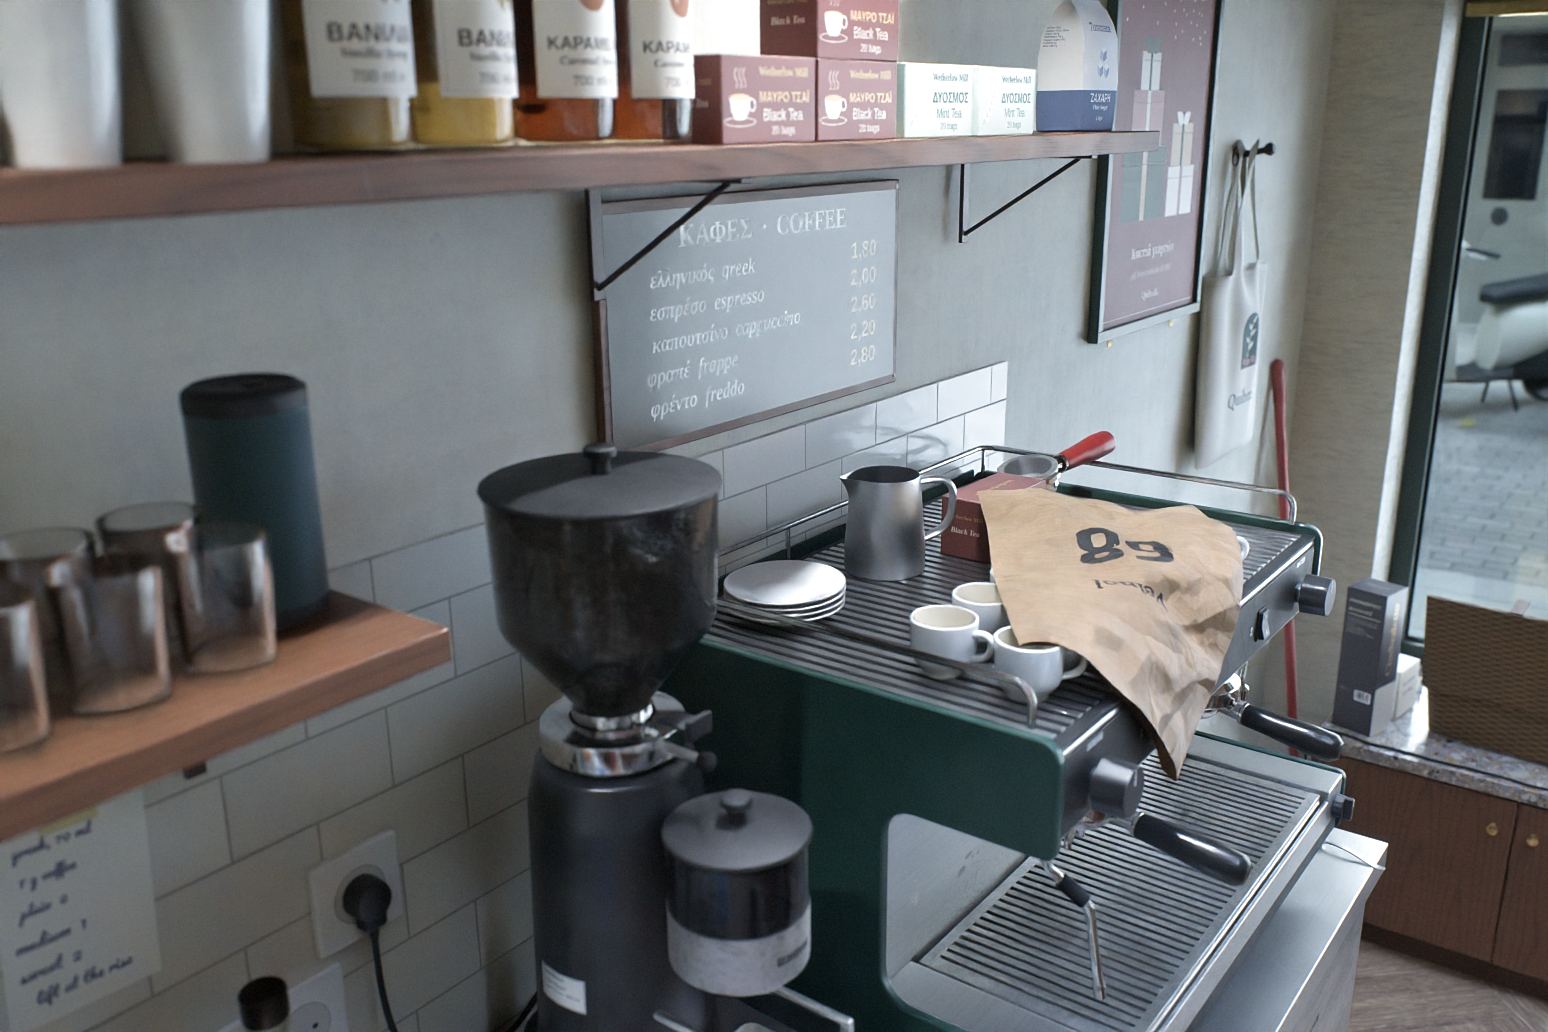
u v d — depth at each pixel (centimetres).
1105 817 123.7
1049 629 114.3
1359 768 287.9
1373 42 286.6
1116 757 115.5
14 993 89.5
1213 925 133.7
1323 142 297.5
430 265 108.3
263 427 83.2
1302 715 331.9
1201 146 236.7
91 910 92.9
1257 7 250.7
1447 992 284.7
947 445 180.6
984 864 138.4
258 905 104.1
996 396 189.7
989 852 138.9
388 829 112.7
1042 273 197.3
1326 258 302.9
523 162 85.7
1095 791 109.0
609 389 125.4
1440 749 285.0
